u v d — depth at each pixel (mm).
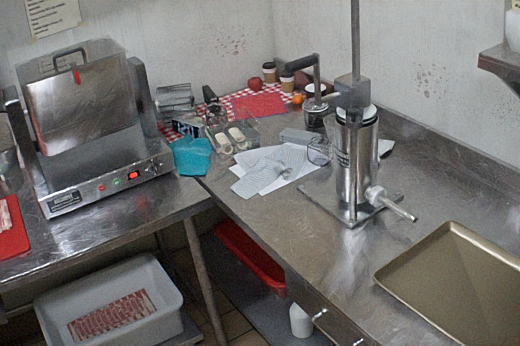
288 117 1965
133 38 1866
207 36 2068
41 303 1774
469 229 1245
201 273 1679
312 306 1229
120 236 1357
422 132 1636
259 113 2007
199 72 2105
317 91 1238
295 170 1618
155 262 2007
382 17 1658
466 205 1377
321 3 1912
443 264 1170
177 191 1548
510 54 1059
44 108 1327
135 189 1568
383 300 1086
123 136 1699
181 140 1802
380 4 1644
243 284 2034
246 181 1566
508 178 1373
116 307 1960
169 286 1875
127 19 1824
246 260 2000
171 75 2027
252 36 2207
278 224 1375
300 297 1274
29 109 1312
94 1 1715
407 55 1618
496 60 1042
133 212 1454
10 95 1335
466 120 1487
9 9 1513
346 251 1254
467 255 1187
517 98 1295
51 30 1645
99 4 1732
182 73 2056
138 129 1741
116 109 1478
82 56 1416
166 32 1946
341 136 1316
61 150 1402
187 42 2020
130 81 1497
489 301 1032
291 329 1770
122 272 2004
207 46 2085
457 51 1432
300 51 2145
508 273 1104
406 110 1707
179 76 2052
